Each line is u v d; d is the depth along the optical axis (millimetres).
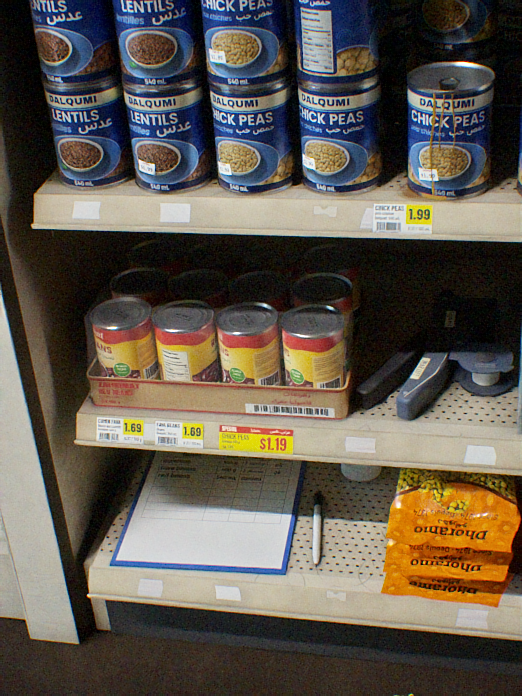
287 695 1463
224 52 1122
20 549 1482
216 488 1585
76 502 1517
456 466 1303
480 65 1148
